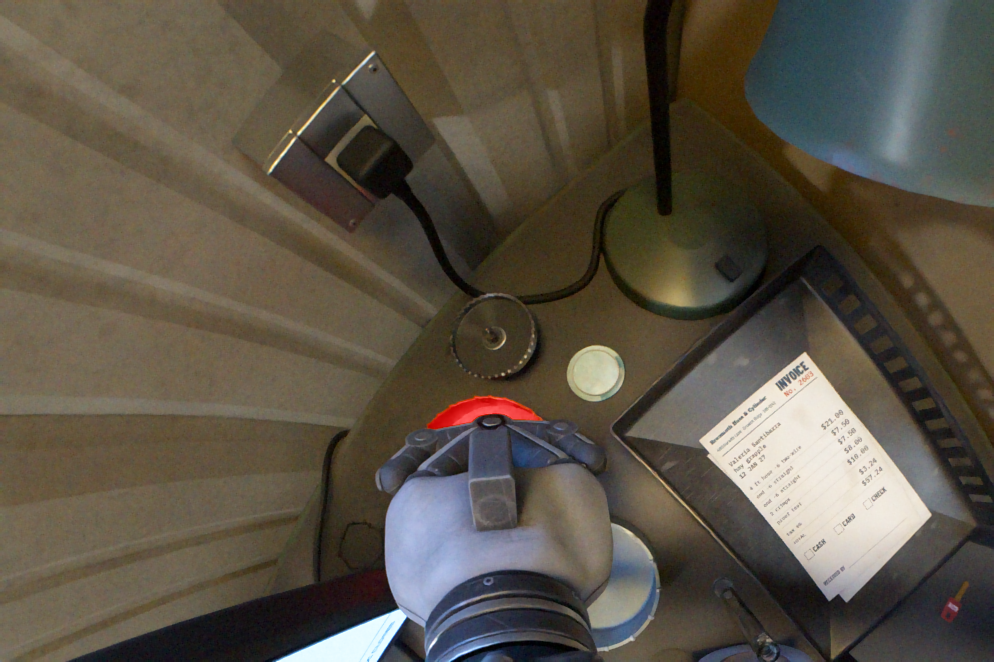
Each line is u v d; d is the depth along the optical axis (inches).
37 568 6.01
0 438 3.70
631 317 13.82
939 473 15.98
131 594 10.48
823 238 12.42
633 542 16.68
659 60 5.00
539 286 13.18
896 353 12.74
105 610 9.55
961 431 13.19
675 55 9.44
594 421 15.36
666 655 19.14
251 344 8.86
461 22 4.38
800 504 16.49
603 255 12.65
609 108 10.43
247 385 9.95
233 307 7.36
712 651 19.11
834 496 16.36
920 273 12.31
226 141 3.60
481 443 5.18
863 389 14.74
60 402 4.54
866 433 15.39
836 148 3.29
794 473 16.01
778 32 2.49
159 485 9.14
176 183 3.53
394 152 5.17
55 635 7.66
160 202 3.54
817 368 14.39
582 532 6.39
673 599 18.18
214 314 7.01
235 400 9.93
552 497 6.09
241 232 5.72
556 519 6.05
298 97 3.50
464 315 11.97
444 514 5.55
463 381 14.48
